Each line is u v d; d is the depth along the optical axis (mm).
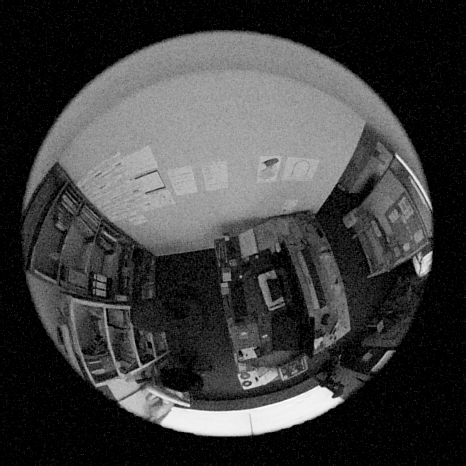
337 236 2305
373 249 1814
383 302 1178
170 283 2058
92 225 862
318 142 762
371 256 1731
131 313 815
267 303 1101
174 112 501
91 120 228
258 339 1000
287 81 320
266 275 1234
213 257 2274
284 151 879
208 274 2127
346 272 1877
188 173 967
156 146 682
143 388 484
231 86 397
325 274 1161
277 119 620
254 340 998
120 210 1098
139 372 698
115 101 225
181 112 514
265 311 1156
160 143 672
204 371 1161
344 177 3022
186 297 1936
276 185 1243
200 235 1909
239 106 535
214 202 1345
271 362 827
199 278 2097
